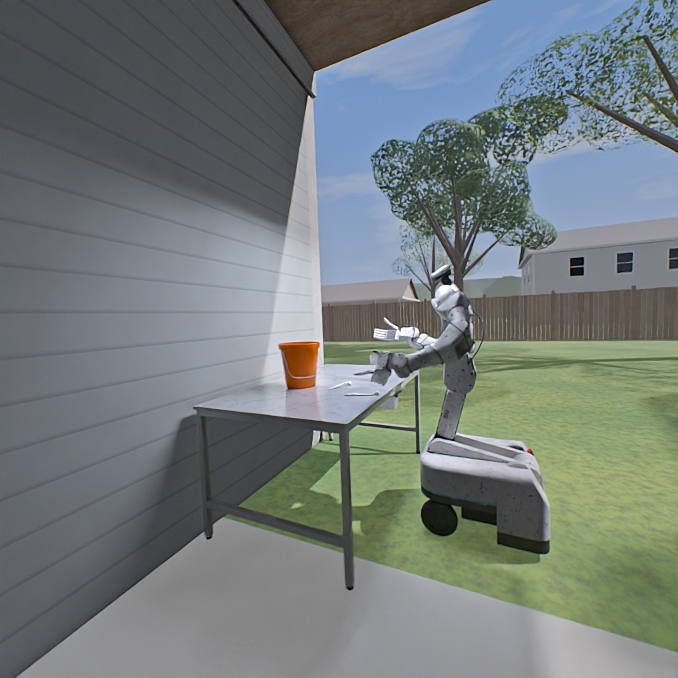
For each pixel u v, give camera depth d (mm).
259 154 2219
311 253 2872
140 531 1434
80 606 1220
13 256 1056
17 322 1063
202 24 1778
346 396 1727
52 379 1148
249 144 2125
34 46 1110
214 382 1832
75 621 1205
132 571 1400
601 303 11727
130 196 1407
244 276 2069
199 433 1658
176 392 1607
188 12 1694
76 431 1213
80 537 1222
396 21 2434
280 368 2423
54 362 1154
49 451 1138
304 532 1417
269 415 1443
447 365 1702
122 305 1372
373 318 15398
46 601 1126
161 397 1532
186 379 1661
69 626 1187
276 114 2406
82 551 1228
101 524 1289
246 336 2081
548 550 1453
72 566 1198
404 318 14776
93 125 1276
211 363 1814
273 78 2376
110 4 1339
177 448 1609
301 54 2694
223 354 1897
